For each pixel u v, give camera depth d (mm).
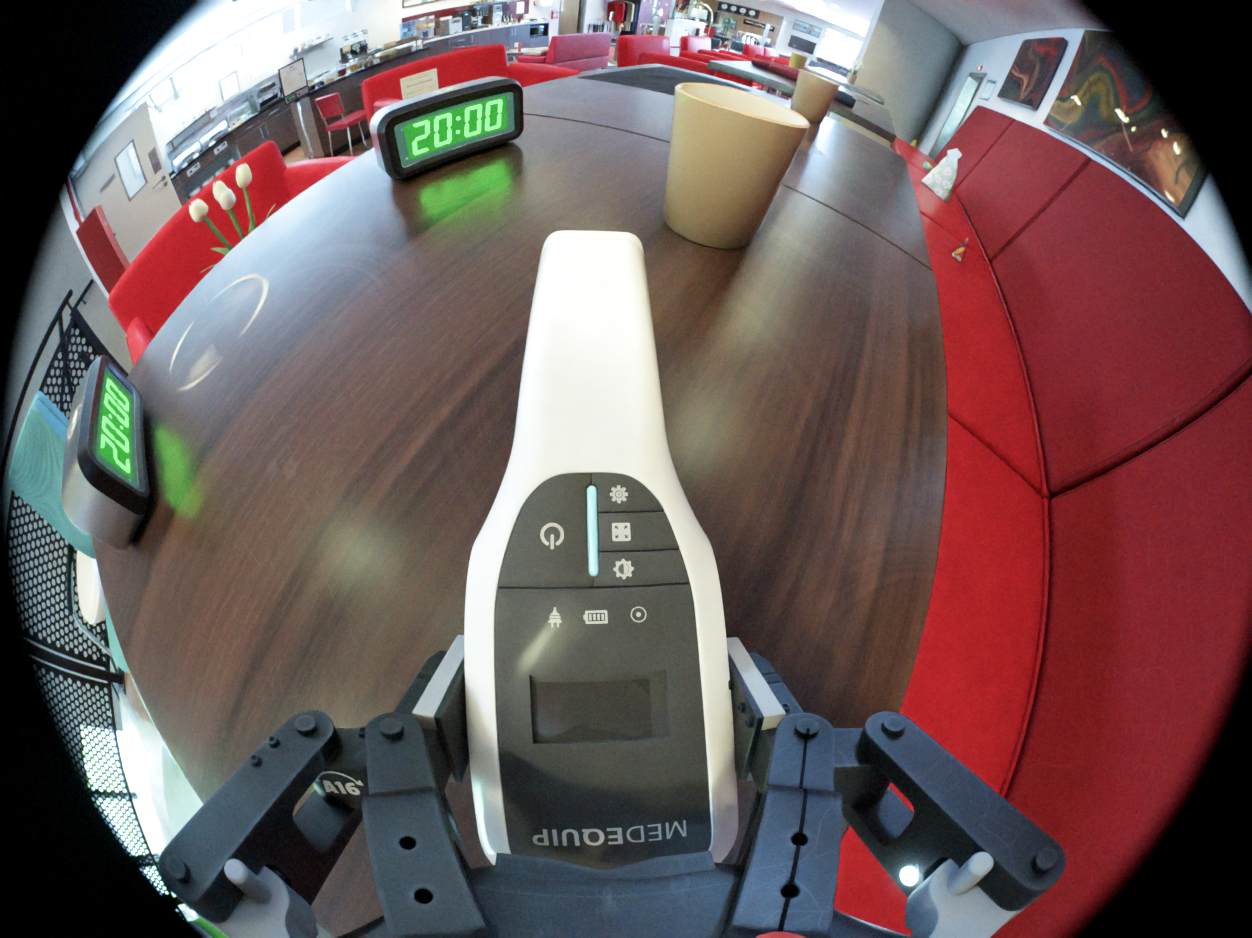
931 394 216
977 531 576
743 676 85
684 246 239
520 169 274
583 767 70
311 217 233
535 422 102
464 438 161
